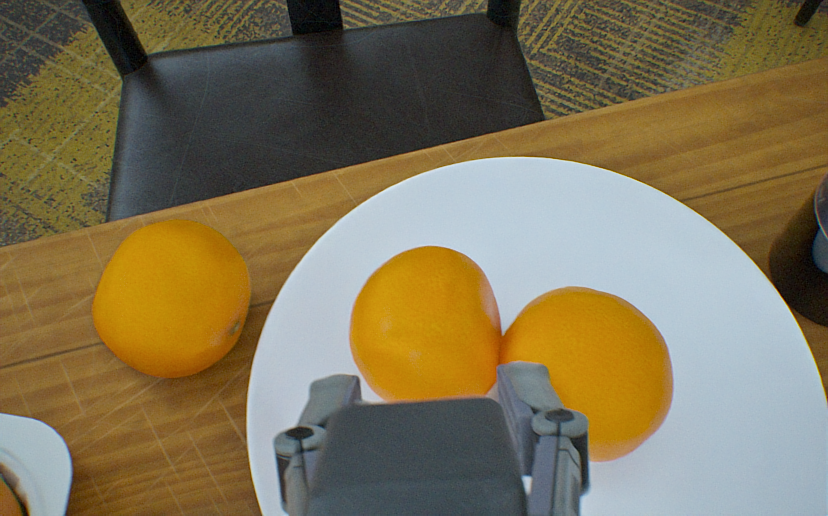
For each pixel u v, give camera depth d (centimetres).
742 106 34.3
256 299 30.6
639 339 22.4
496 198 31.2
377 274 24.6
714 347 28.0
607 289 29.4
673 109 34.3
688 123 33.9
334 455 8.0
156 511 26.8
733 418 26.8
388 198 30.7
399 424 8.6
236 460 27.5
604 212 30.7
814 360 26.6
